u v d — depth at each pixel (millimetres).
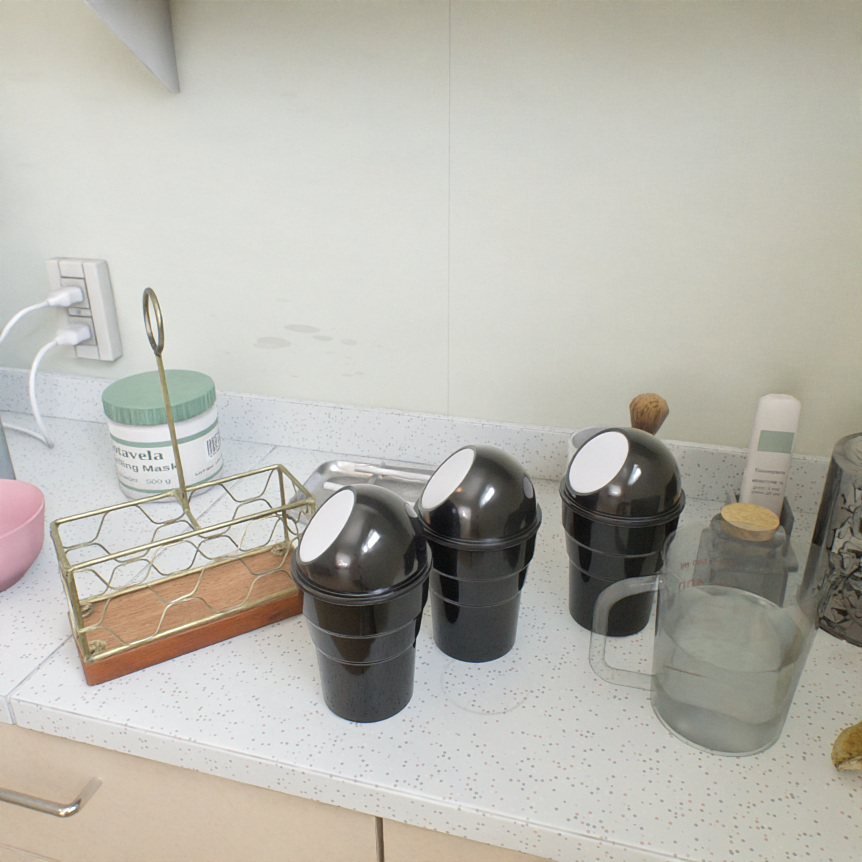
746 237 724
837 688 572
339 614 492
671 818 474
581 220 759
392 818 504
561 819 474
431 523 553
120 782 591
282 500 688
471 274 811
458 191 781
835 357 744
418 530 508
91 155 878
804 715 548
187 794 573
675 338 779
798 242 713
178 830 595
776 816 475
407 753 520
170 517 798
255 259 873
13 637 629
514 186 764
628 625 620
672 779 500
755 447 682
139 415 778
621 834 464
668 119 703
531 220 772
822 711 552
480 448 562
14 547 656
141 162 864
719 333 765
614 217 749
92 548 747
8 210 939
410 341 860
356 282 850
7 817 656
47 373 1009
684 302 763
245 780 531
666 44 680
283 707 558
